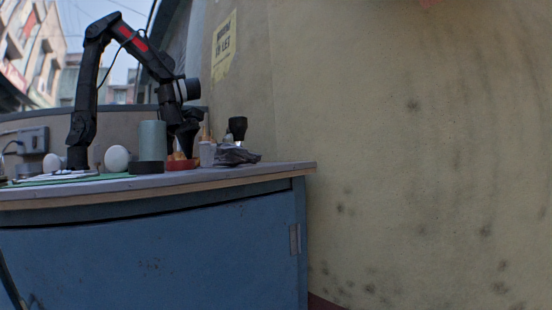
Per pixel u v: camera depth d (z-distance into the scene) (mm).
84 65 311
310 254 417
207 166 379
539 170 89
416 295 231
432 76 211
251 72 544
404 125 257
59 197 122
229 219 267
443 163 214
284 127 457
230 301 258
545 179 79
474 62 155
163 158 365
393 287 266
